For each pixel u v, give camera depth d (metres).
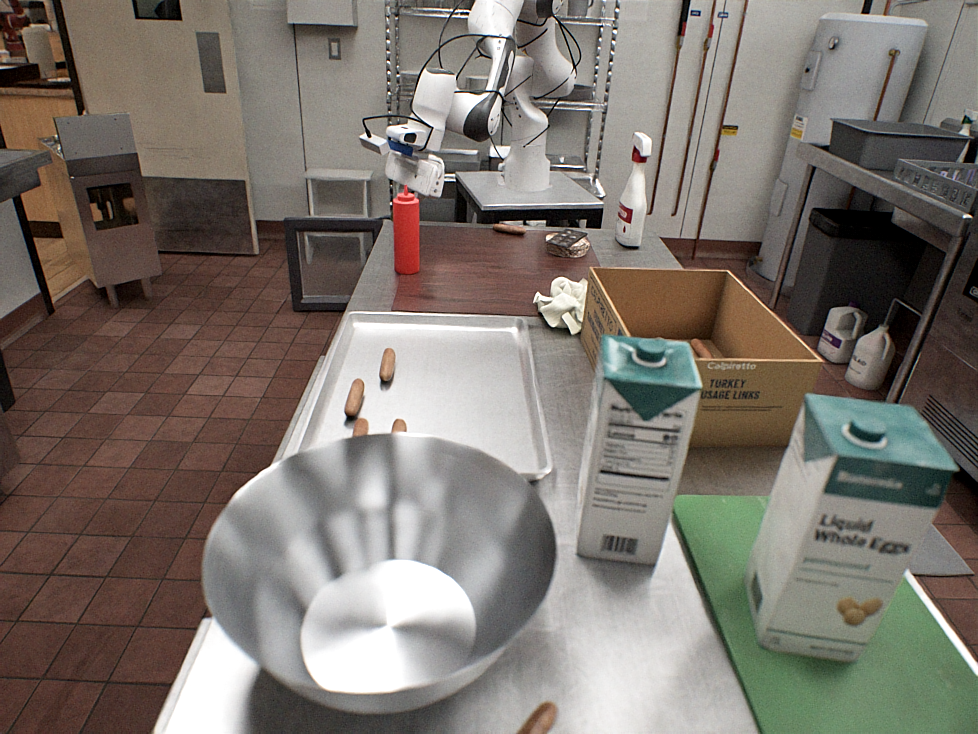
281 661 0.545
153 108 3.509
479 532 0.668
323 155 4.000
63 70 4.172
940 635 0.625
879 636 0.622
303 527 0.654
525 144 1.992
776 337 0.960
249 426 2.419
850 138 2.962
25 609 1.660
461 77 3.786
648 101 3.856
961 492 2.263
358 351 1.097
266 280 3.650
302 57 3.724
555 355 1.122
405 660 0.587
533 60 1.899
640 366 0.621
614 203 4.161
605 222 4.223
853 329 3.065
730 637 0.615
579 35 3.678
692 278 1.133
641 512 0.670
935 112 3.307
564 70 1.882
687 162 4.034
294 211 4.175
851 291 3.205
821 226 3.144
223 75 3.425
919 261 3.133
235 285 3.569
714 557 0.706
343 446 0.675
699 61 3.747
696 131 3.942
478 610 0.633
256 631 0.550
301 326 3.170
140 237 3.124
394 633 0.612
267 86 3.801
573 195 2.035
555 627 0.630
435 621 0.626
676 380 0.600
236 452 2.280
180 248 3.905
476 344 1.140
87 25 3.304
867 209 3.633
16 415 2.406
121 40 3.340
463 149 3.990
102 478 2.122
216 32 3.324
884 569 0.536
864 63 3.215
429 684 0.445
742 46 3.708
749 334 1.045
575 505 0.787
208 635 0.602
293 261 3.158
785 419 0.891
